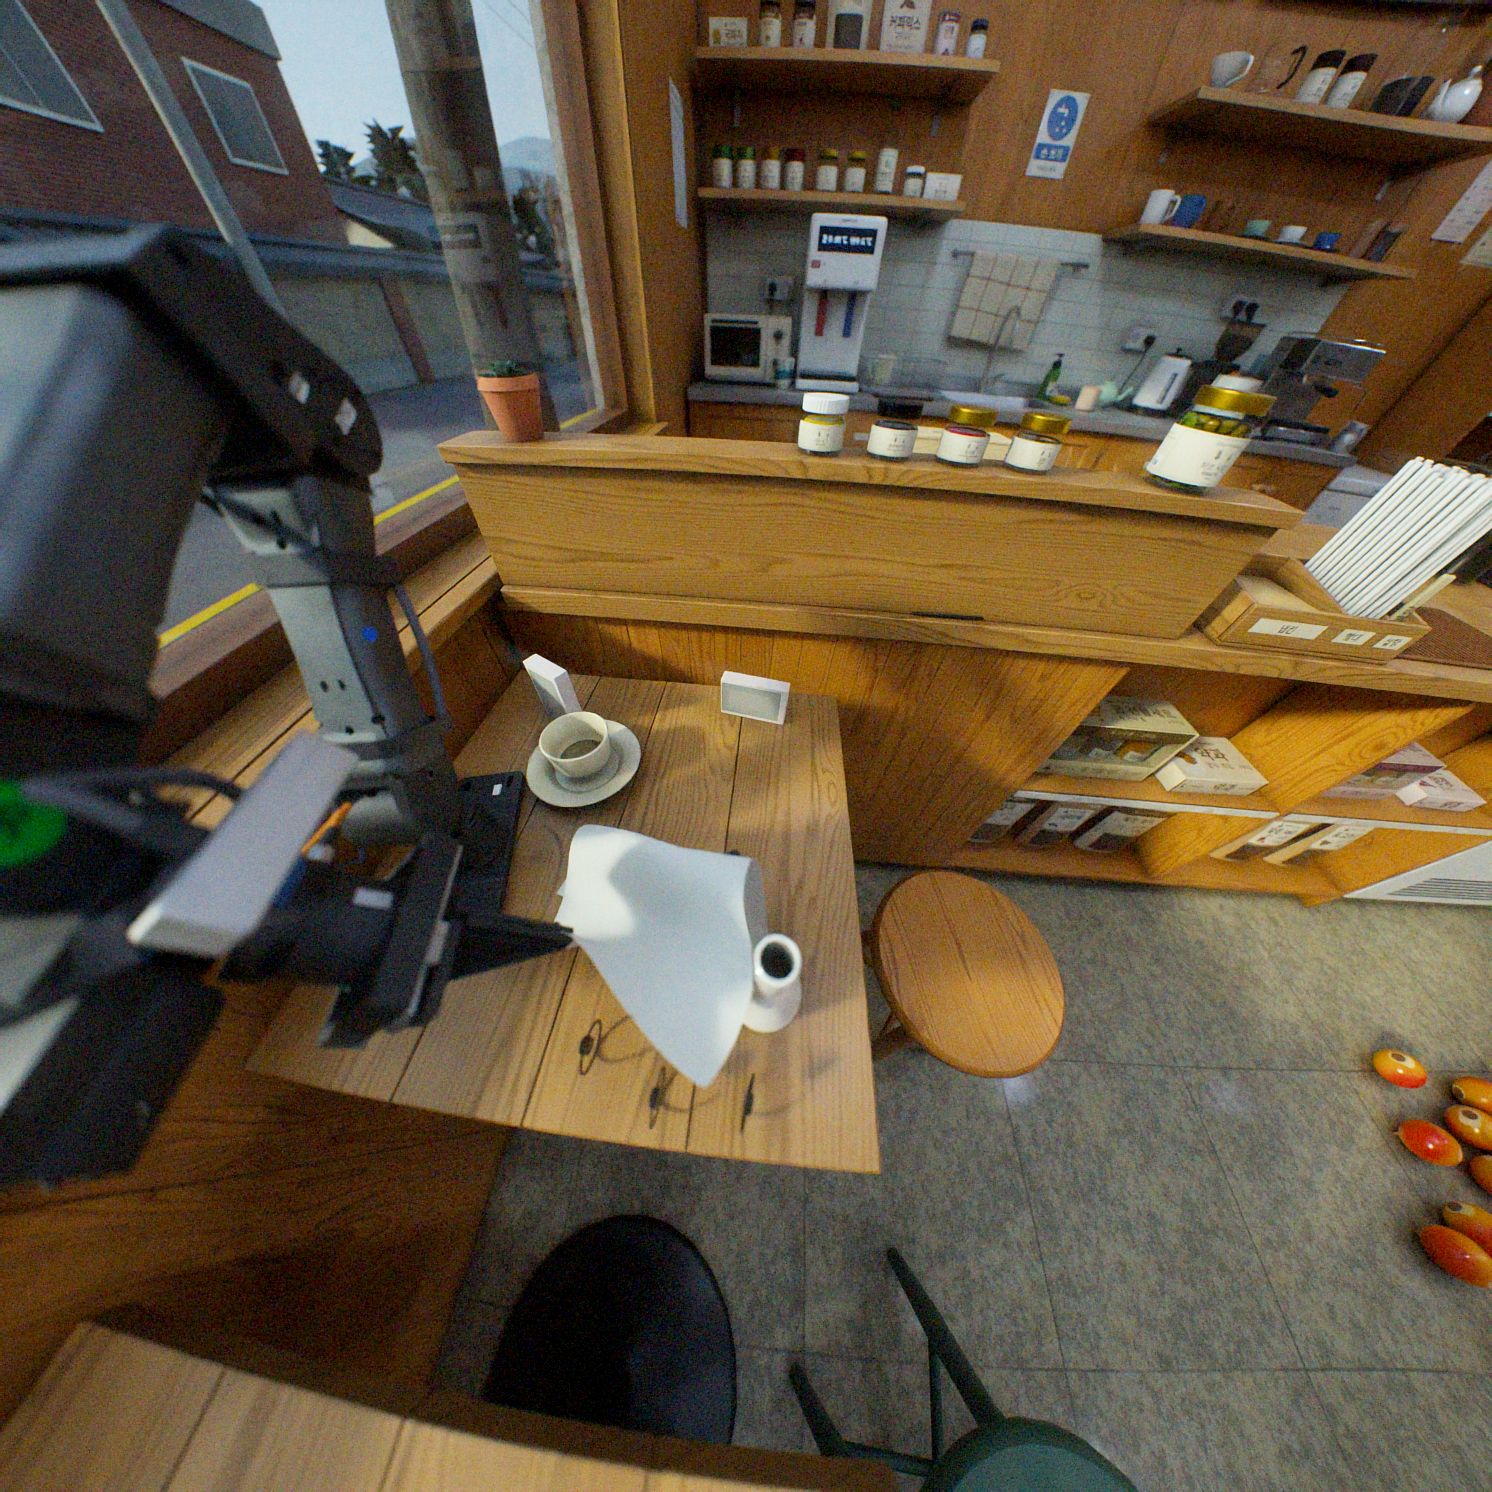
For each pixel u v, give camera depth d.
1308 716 0.735
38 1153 0.100
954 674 0.596
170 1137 0.266
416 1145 0.515
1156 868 1.024
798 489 0.421
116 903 0.138
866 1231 0.680
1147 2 1.082
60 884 0.117
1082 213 1.449
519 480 0.437
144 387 0.139
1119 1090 0.818
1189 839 0.948
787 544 0.465
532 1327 0.580
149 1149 0.254
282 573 0.224
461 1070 0.286
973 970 0.582
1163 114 1.193
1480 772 0.791
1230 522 0.394
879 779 0.808
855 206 1.389
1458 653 0.510
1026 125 1.309
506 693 0.567
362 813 0.277
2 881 0.104
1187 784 0.776
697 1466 0.180
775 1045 0.304
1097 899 1.109
